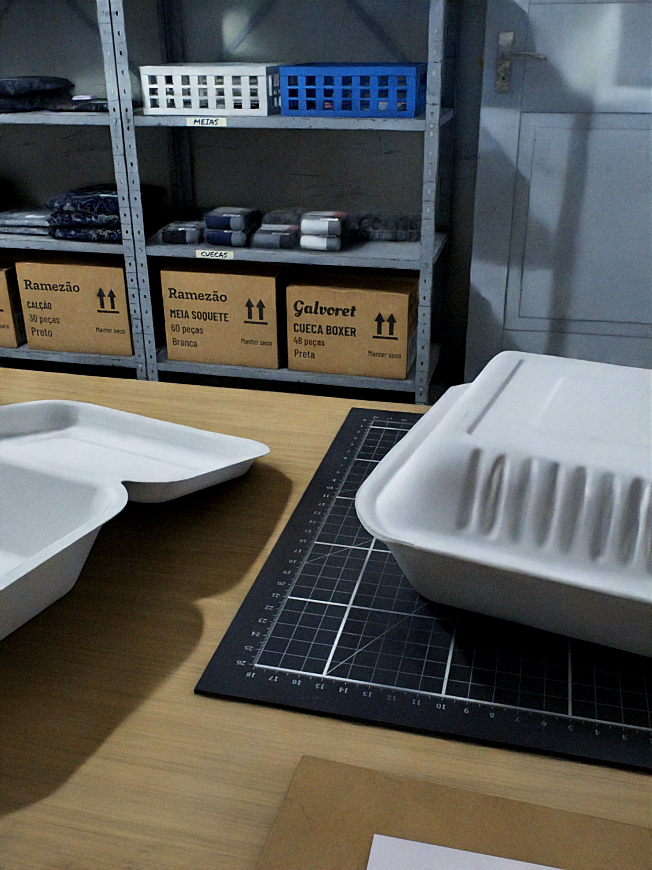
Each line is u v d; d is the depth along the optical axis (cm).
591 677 36.2
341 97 239.5
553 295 271.8
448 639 38.6
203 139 291.9
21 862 28.7
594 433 38.8
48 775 32.0
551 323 275.9
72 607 41.3
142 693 36.0
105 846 29.2
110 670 37.3
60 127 302.5
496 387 43.7
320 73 238.2
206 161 294.7
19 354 295.8
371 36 266.0
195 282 271.5
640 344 272.3
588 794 31.0
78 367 314.2
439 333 297.8
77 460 52.2
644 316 268.6
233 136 289.0
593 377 45.4
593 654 37.6
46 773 32.1
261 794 31.2
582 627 37.0
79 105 263.3
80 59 290.9
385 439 57.3
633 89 243.4
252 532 47.3
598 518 35.2
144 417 57.9
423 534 37.6
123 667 37.4
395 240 272.2
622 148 250.3
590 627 36.7
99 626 40.0
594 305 270.4
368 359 267.7
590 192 257.1
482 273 273.5
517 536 36.4
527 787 31.4
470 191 277.6
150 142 296.8
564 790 31.2
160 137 295.2
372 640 38.5
